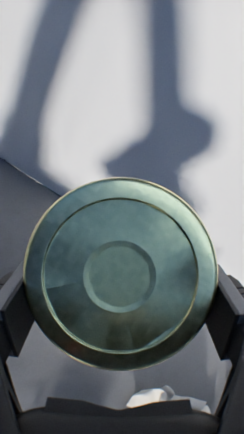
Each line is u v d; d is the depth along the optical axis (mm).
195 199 457
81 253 87
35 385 292
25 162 575
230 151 383
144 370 367
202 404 321
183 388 362
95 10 333
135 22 326
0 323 68
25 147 549
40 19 370
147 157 450
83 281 85
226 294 79
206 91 348
